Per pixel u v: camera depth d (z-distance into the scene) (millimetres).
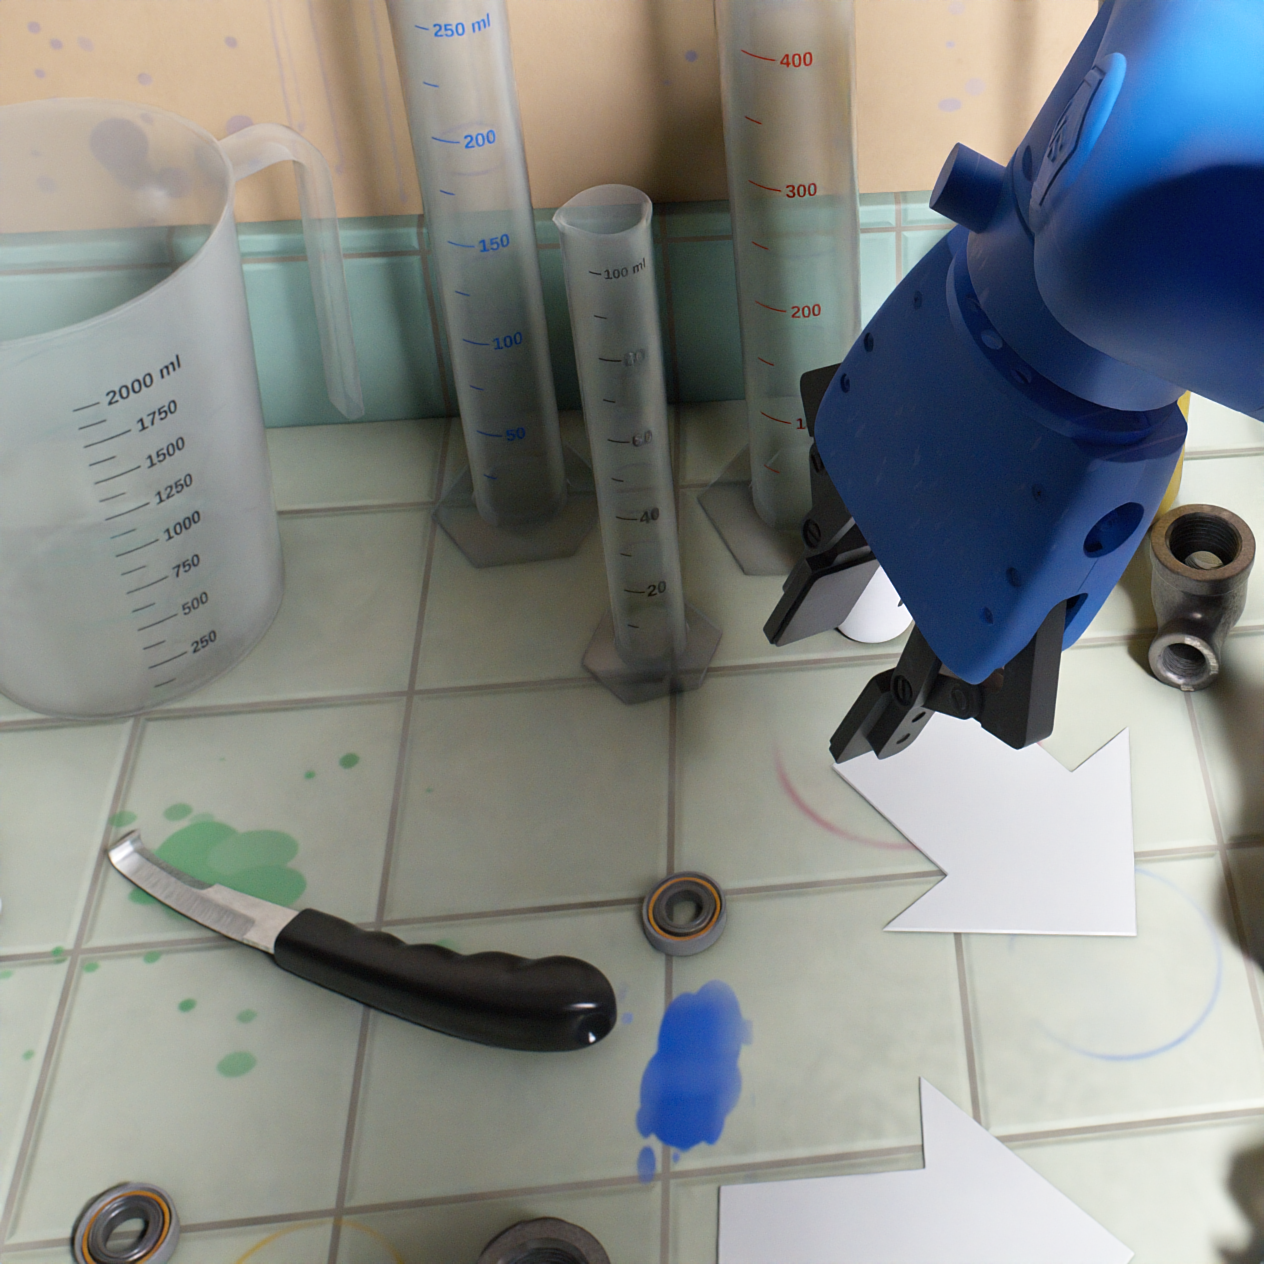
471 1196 707
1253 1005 776
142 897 789
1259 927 802
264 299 951
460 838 817
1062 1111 740
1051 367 564
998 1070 751
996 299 567
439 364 984
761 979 775
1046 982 780
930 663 646
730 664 890
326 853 809
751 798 838
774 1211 705
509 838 818
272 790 830
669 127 945
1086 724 874
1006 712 635
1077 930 795
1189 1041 763
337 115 918
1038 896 806
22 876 794
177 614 836
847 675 889
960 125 967
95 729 849
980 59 948
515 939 783
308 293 952
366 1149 718
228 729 852
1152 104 441
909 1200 711
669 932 780
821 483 682
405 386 989
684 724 865
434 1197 706
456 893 797
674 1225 702
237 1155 714
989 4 933
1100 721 876
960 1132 730
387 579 919
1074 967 785
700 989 771
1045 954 789
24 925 778
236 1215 698
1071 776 851
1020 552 597
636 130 944
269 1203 702
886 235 979
